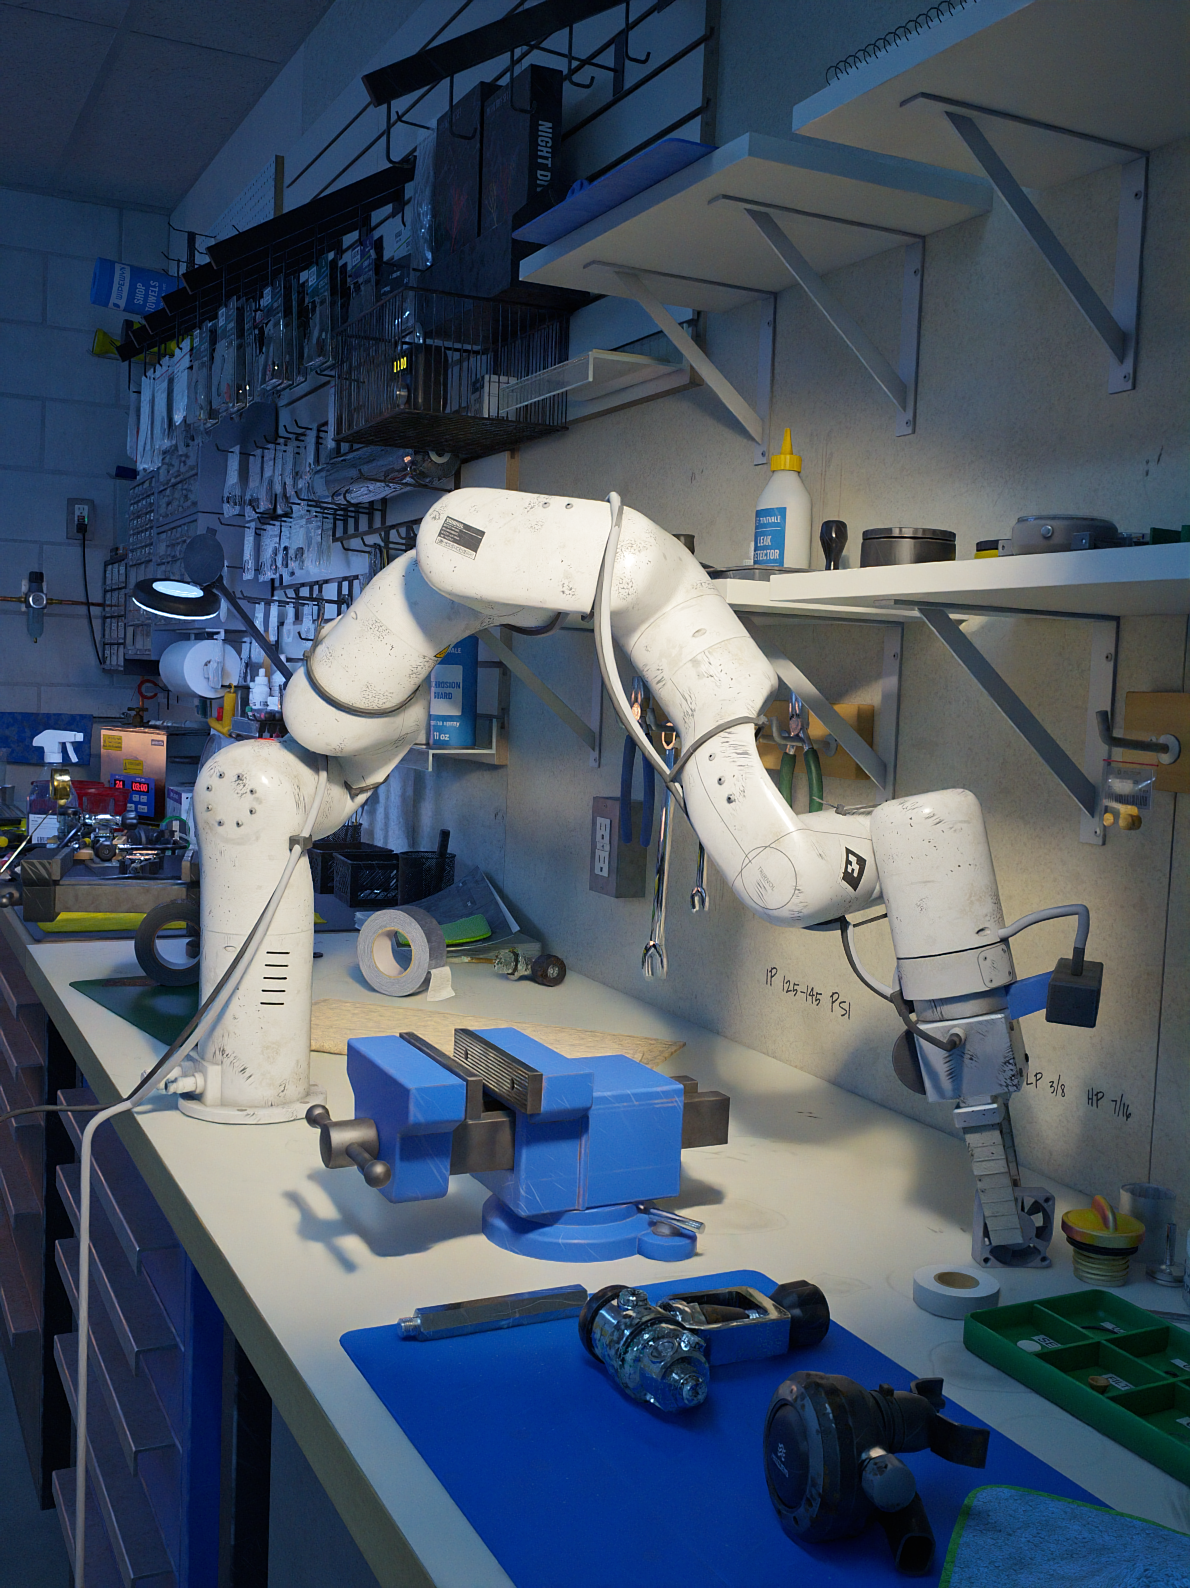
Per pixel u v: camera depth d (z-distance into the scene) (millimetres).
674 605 1115
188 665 3272
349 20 2895
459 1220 1061
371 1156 970
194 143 3835
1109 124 1073
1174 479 1101
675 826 1754
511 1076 981
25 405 4334
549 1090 964
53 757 3060
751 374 1613
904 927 1007
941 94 1033
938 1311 929
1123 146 1111
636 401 1818
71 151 3924
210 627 3263
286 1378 843
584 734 1926
